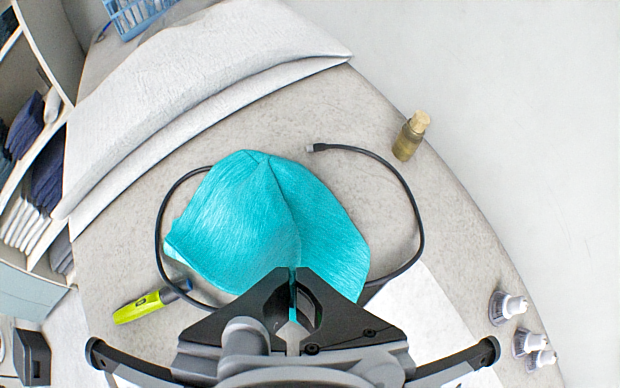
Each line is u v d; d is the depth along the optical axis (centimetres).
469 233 28.2
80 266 19.4
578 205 13.9
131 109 28.7
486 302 24.1
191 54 35.1
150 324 19.3
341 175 29.6
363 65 37.5
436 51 24.5
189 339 6.3
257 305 9.4
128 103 29.3
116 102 29.2
